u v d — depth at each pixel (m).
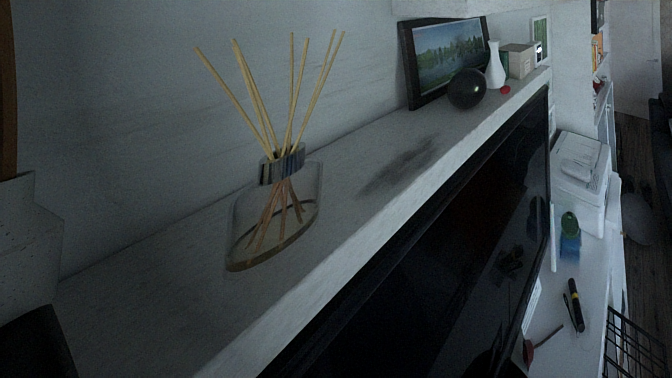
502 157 0.713
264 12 0.426
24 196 0.287
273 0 0.434
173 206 0.373
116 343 0.261
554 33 1.577
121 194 0.345
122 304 0.289
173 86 0.365
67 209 0.323
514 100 0.653
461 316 0.580
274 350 0.269
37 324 0.274
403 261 0.447
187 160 0.377
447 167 0.442
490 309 0.674
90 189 0.331
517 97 0.669
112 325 0.274
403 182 0.385
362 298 0.387
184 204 0.379
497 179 0.691
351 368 0.390
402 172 0.404
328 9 0.494
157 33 0.355
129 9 0.341
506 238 0.737
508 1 0.626
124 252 0.342
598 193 1.084
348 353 0.385
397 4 0.584
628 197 1.946
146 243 0.349
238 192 0.407
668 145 2.028
